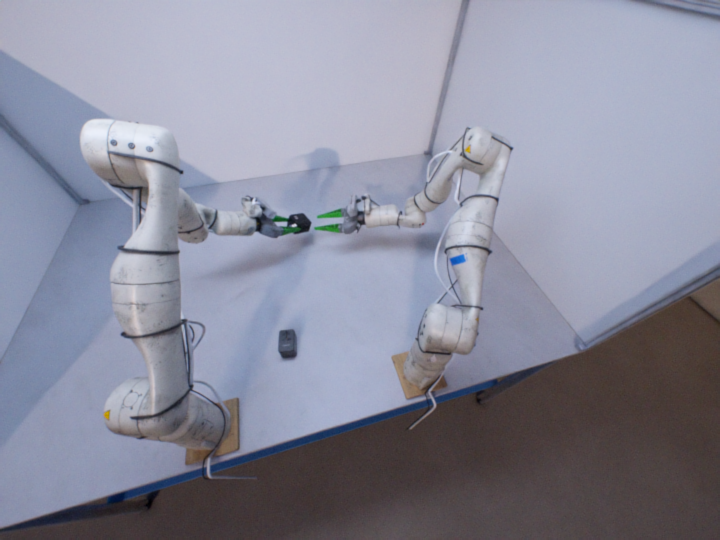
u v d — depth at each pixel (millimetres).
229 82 1065
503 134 1020
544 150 874
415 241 1139
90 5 829
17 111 970
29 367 815
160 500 1252
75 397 767
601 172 728
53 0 804
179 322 474
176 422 474
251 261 1067
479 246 561
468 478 1310
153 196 408
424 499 1262
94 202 1270
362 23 1032
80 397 767
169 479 1109
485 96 1067
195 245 1115
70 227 1171
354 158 1459
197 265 1053
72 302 950
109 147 380
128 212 1231
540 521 1220
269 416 742
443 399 1300
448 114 1317
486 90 1056
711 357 1677
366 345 866
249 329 895
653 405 1511
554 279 935
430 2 1037
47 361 827
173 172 432
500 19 932
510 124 980
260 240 1135
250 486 1285
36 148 1066
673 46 555
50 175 1132
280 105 1173
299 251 1100
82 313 925
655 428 1444
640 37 600
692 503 1261
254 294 976
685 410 1497
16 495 639
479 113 1117
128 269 407
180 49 956
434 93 1305
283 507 1241
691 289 588
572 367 1633
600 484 1300
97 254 1081
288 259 1074
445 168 702
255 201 824
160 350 441
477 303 545
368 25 1041
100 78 960
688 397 1537
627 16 614
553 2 758
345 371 816
